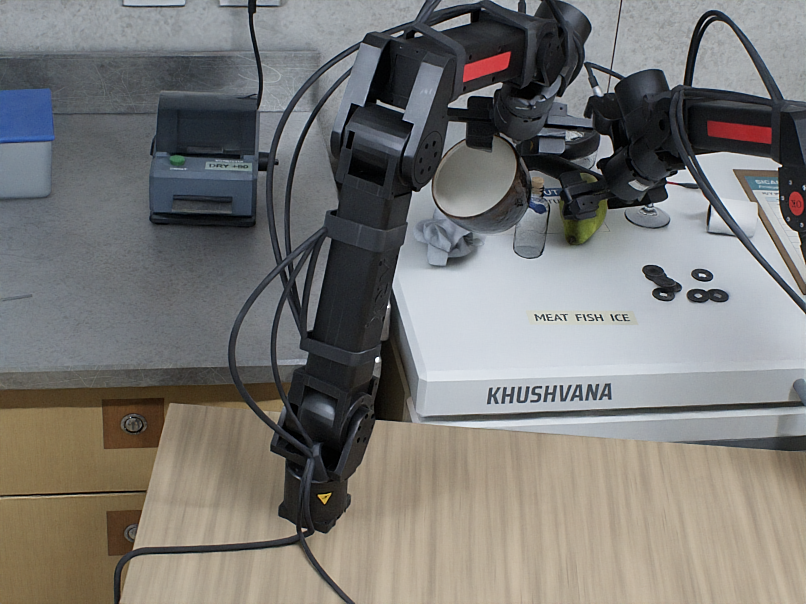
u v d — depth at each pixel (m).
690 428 1.798
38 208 1.919
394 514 1.513
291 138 2.126
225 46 2.138
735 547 1.504
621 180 1.837
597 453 1.617
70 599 1.844
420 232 1.921
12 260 1.813
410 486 1.551
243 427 1.613
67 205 1.930
